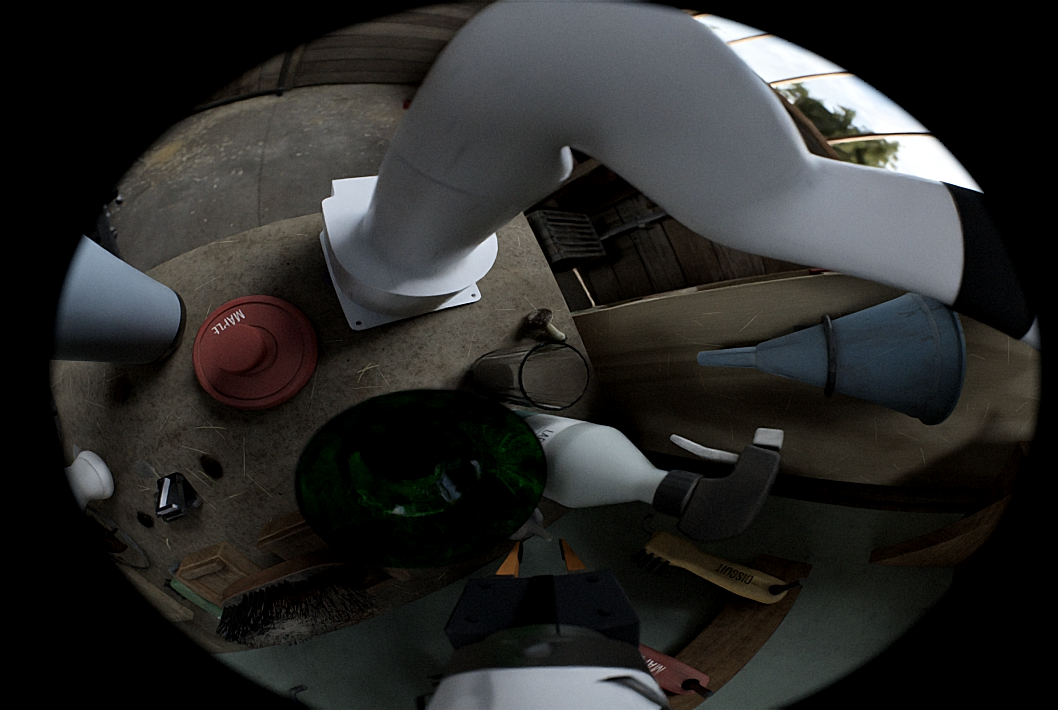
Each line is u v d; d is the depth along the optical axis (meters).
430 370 0.239
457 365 0.255
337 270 0.144
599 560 0.237
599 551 0.252
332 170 0.664
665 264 1.212
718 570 0.143
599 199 1.209
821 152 0.327
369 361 0.205
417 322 0.230
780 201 0.054
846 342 0.112
